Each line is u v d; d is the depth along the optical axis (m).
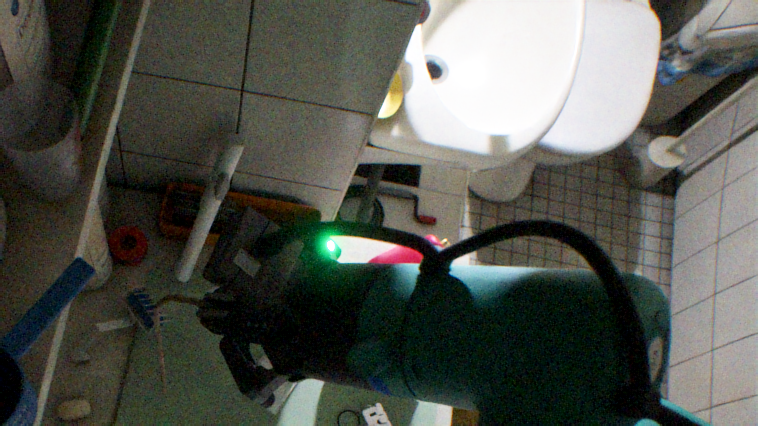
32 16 0.388
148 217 0.928
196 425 0.858
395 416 0.863
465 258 0.917
